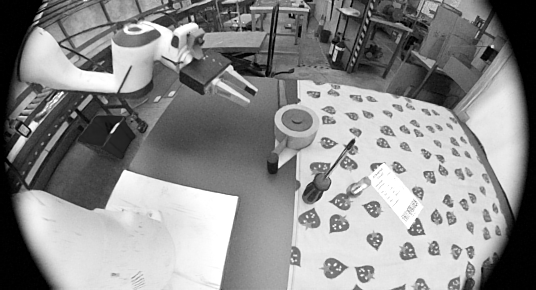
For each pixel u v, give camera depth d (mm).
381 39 3758
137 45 239
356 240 250
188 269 211
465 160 336
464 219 233
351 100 496
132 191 291
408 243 231
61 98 709
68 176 1168
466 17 1614
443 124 436
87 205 1010
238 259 239
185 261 219
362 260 226
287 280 217
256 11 1730
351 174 335
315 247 249
